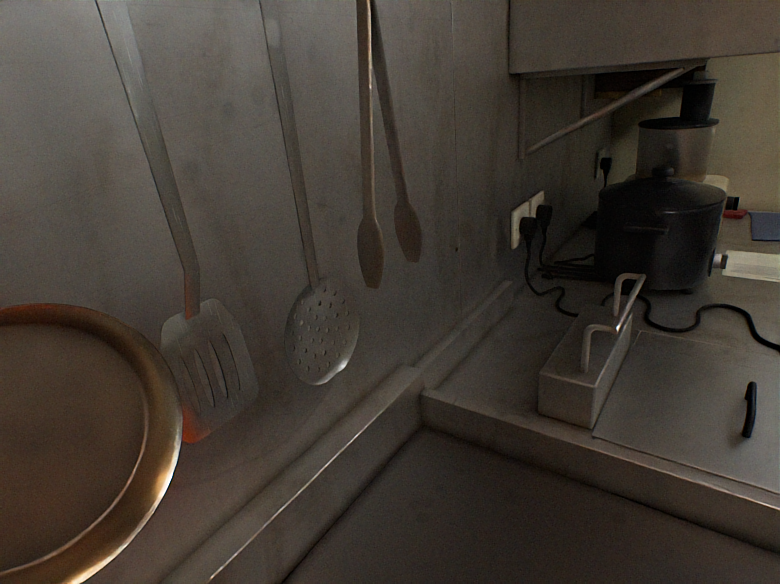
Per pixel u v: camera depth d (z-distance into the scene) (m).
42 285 0.336
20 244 0.322
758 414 0.694
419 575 0.530
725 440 0.655
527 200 1.088
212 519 0.496
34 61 0.312
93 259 0.361
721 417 0.695
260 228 0.484
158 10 0.369
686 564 0.515
